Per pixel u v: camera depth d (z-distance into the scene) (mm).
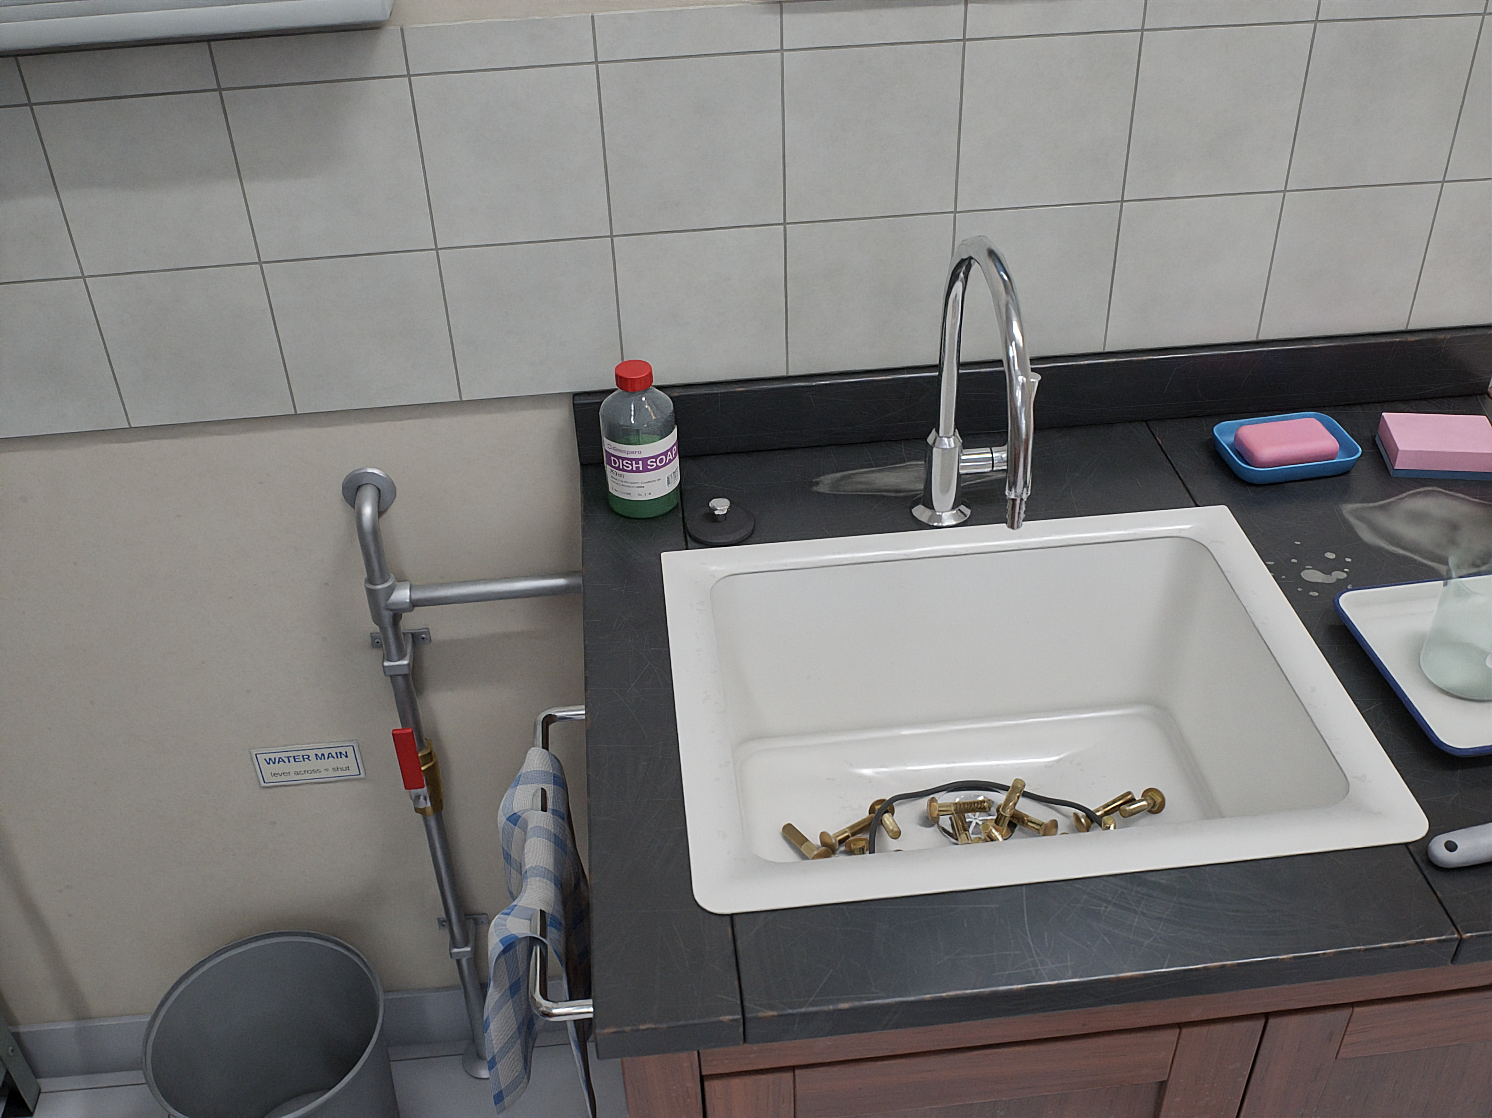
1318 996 985
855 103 1220
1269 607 1179
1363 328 1397
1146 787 1286
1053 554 1263
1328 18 1215
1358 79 1250
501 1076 1179
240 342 1290
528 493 1421
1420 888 945
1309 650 1134
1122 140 1262
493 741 1604
